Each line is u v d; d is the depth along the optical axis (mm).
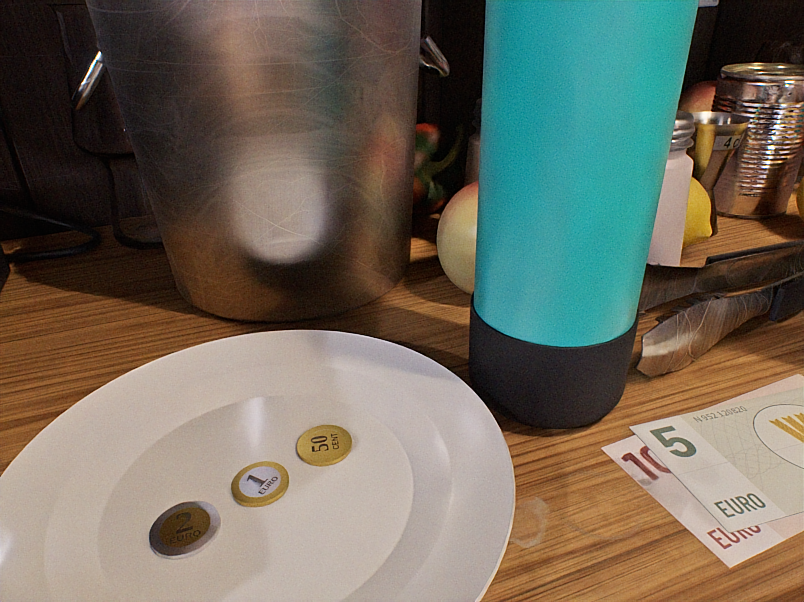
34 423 290
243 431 269
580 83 193
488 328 259
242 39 273
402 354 297
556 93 197
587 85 193
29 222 524
